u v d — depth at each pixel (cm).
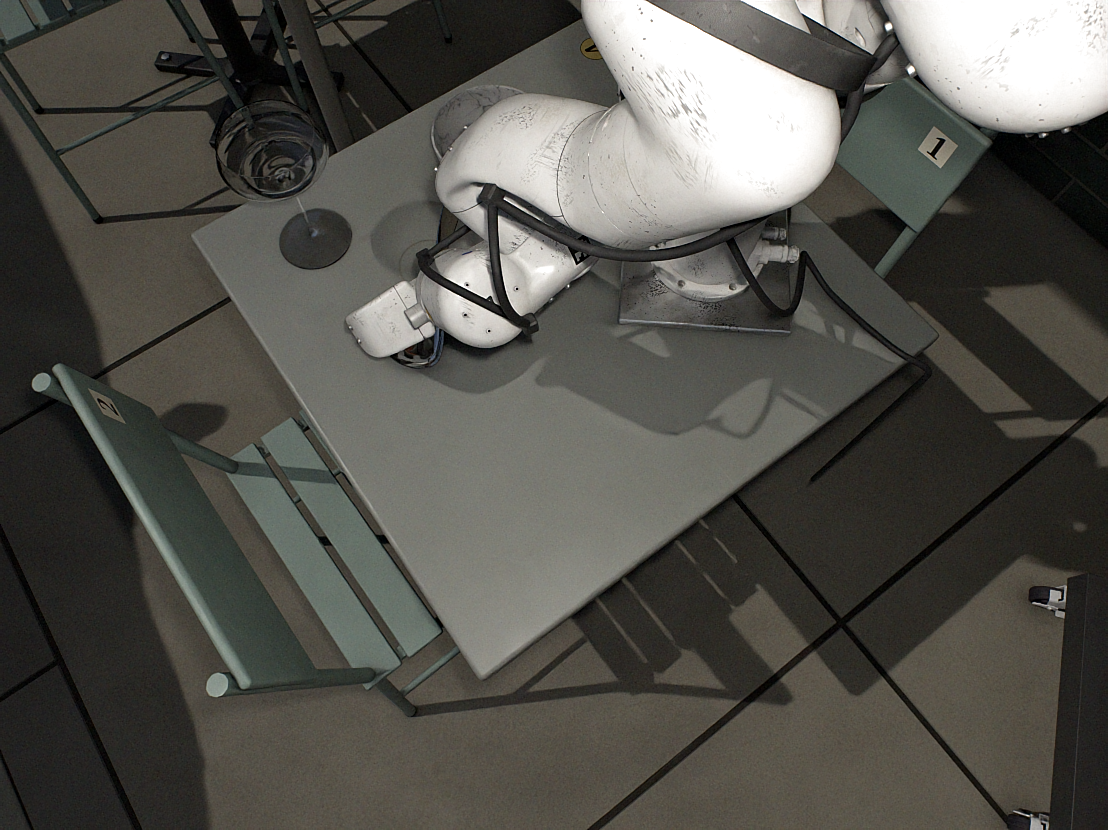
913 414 157.6
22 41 138.6
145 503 68.0
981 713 136.3
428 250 64.6
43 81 192.2
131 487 68.3
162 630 142.6
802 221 87.2
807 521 149.4
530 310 58.8
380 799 131.9
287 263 85.5
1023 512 149.7
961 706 136.8
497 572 72.7
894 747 134.4
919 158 89.0
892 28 33.5
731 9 30.7
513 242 57.8
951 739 134.8
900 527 148.9
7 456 155.5
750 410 78.6
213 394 160.2
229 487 152.8
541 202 47.4
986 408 158.0
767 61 31.7
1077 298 167.4
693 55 32.0
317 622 143.0
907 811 130.7
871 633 141.5
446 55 194.5
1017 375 160.7
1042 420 156.9
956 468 153.2
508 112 49.3
